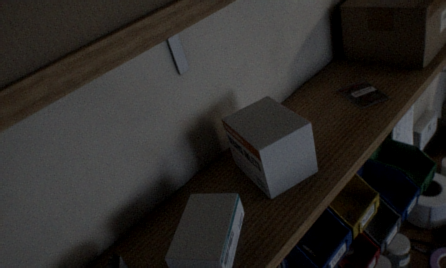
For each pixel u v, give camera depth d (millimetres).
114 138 491
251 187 555
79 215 485
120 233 539
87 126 460
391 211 924
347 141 587
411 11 650
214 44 569
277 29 664
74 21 220
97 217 504
